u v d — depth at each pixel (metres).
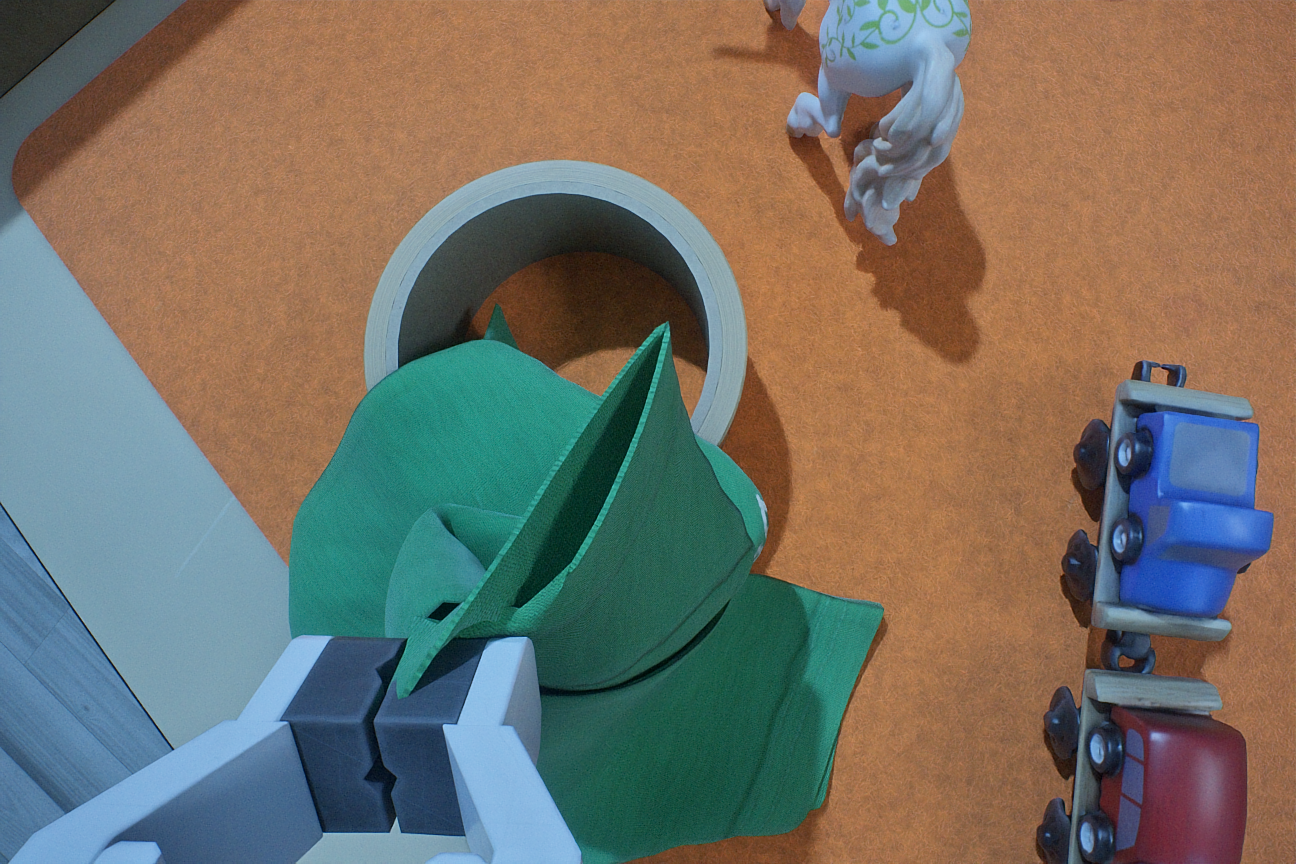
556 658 0.117
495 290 0.248
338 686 0.093
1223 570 0.190
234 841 0.083
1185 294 0.238
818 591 0.234
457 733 0.085
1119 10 0.249
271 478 0.245
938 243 0.243
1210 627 0.197
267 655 0.241
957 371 0.239
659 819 0.217
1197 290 0.238
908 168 0.192
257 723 0.087
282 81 0.259
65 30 0.311
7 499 0.250
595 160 0.251
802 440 0.239
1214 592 0.191
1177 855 0.175
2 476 0.251
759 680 0.228
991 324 0.240
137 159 0.259
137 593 0.245
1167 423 0.194
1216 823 0.175
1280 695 0.224
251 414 0.247
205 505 0.247
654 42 0.255
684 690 0.223
